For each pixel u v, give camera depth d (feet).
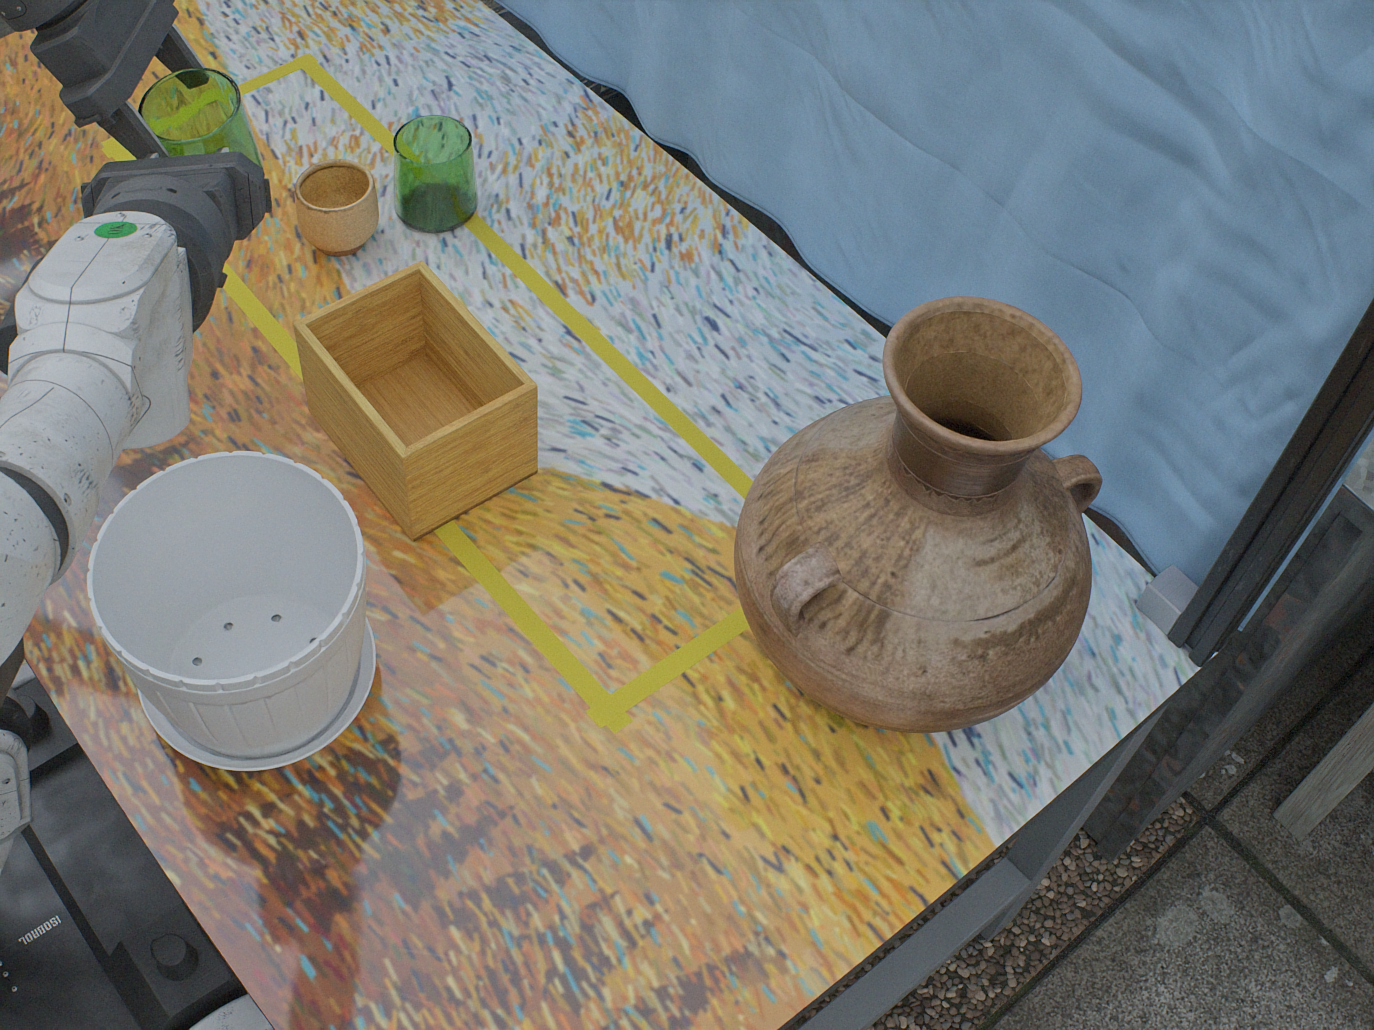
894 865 3.795
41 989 5.119
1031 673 3.571
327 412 4.294
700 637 4.129
